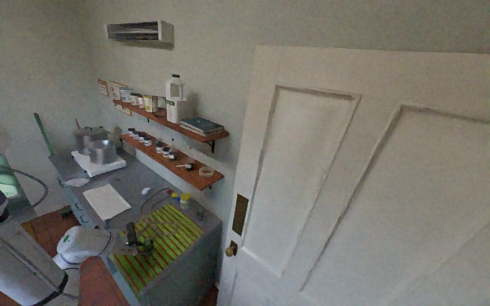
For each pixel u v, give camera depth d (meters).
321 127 0.526
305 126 0.553
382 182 0.474
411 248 0.477
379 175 0.477
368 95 0.434
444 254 0.435
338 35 0.557
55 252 1.633
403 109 0.409
